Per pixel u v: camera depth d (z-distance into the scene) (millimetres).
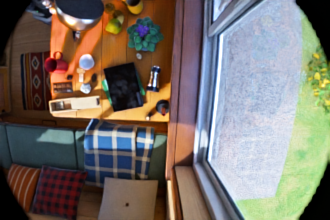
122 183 1161
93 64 783
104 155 1201
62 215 1001
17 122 1261
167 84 842
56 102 836
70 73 822
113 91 822
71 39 789
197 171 621
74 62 812
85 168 1226
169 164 710
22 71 1514
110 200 1060
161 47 806
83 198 1259
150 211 1051
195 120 675
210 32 553
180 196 507
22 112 1605
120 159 1210
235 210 372
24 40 1459
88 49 801
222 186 477
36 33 1453
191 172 661
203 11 594
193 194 519
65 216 1001
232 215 372
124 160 1211
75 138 1191
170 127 679
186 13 595
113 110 863
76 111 863
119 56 811
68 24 595
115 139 1177
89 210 1133
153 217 1043
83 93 843
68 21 579
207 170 610
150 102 858
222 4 354
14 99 1576
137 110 865
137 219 995
